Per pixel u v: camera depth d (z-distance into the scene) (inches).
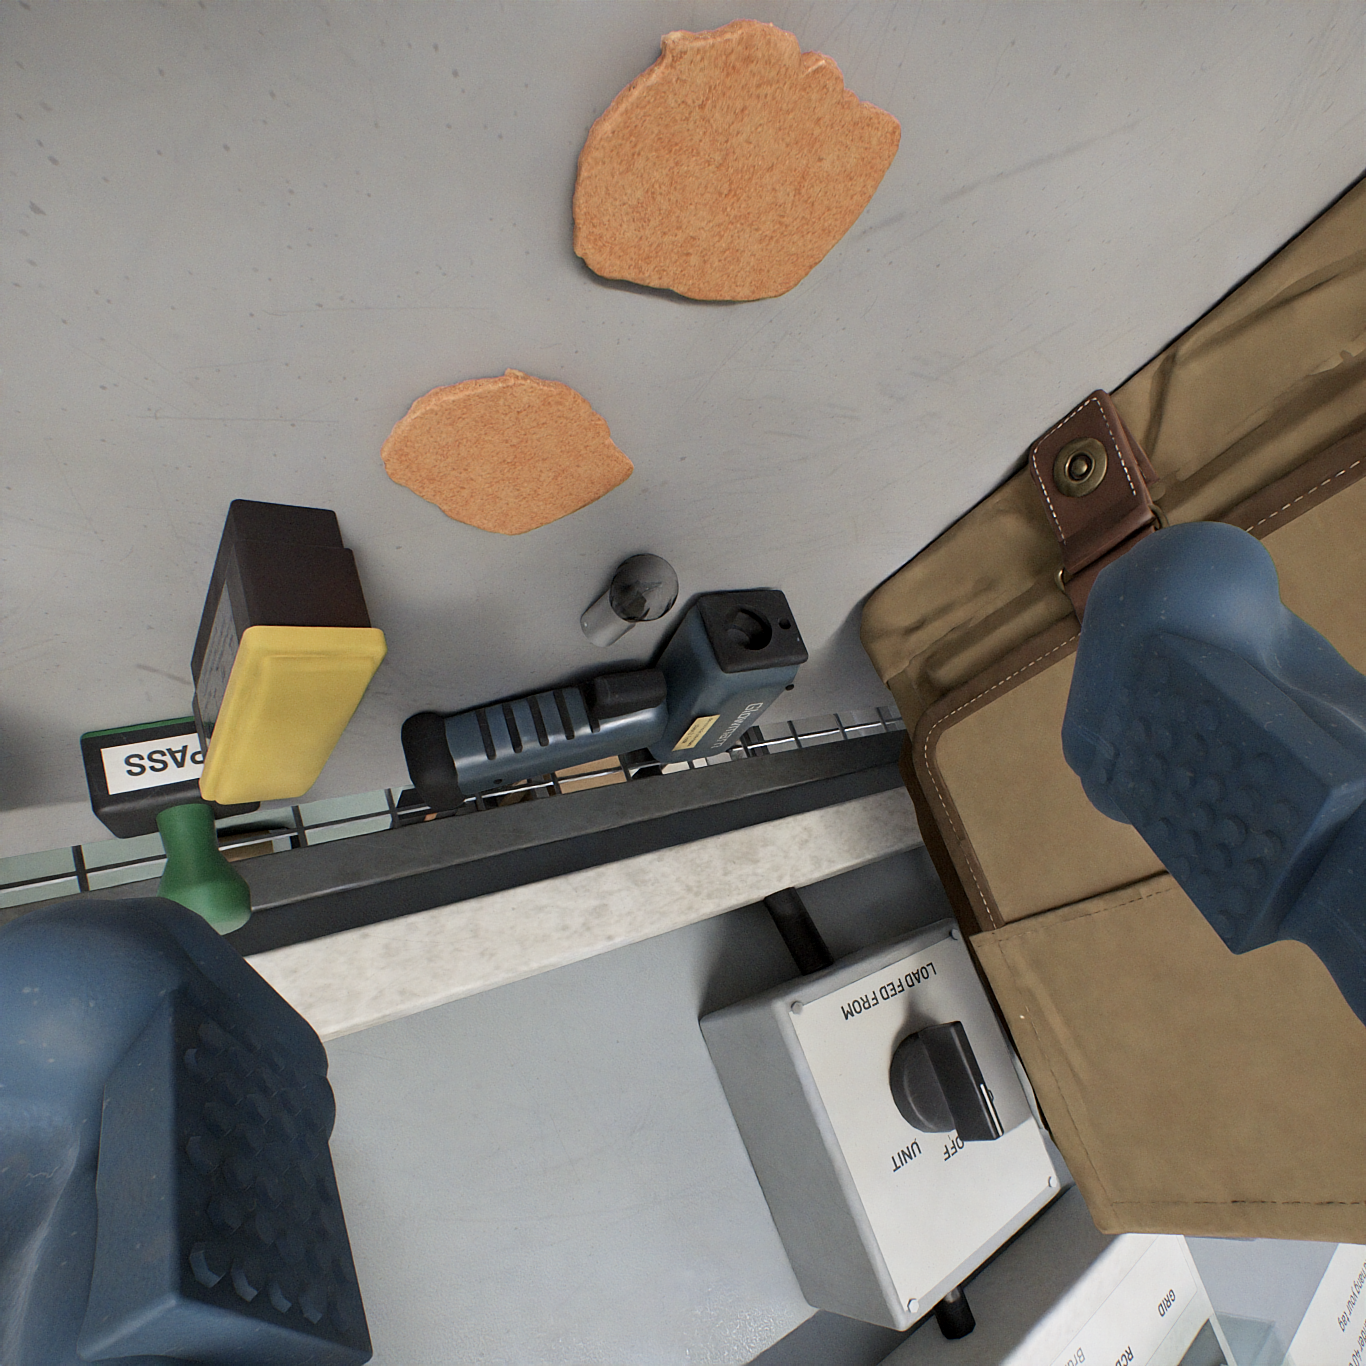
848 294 6.89
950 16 4.80
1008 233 6.77
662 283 5.78
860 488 10.52
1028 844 12.28
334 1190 2.65
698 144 4.76
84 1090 2.05
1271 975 9.74
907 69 5.01
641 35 4.28
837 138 5.07
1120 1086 11.89
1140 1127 11.76
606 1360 12.90
